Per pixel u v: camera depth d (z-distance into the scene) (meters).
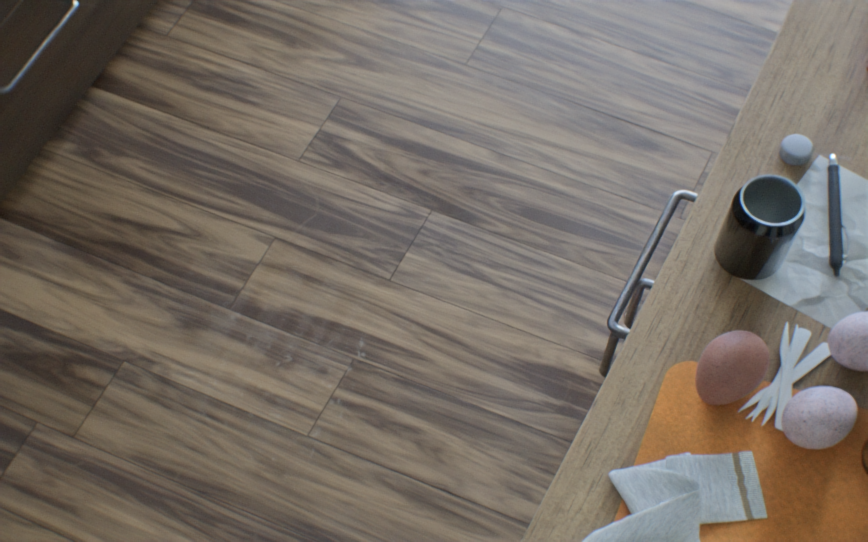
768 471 1.330
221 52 2.584
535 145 2.498
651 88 2.558
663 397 1.365
